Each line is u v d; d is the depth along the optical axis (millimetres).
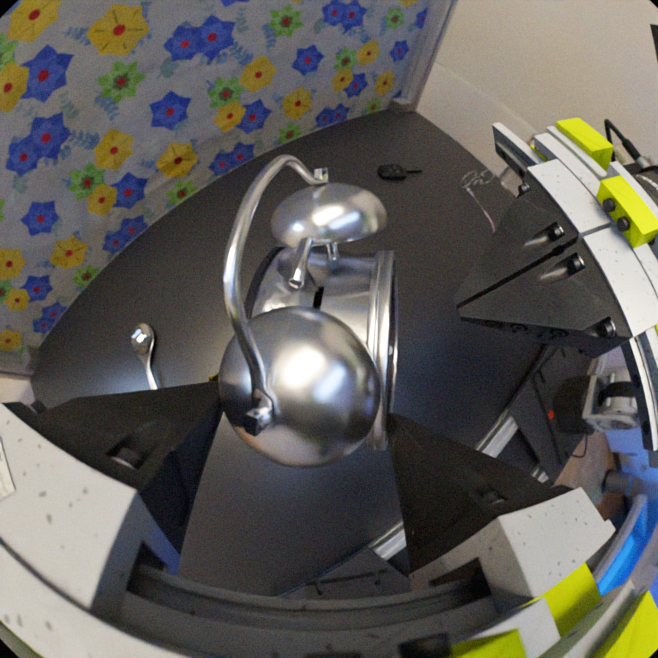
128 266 360
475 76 699
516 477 53
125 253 365
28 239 176
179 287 361
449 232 427
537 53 379
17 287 196
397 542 283
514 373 380
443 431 350
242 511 299
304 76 309
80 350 318
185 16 106
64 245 247
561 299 70
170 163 308
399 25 254
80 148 164
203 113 270
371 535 305
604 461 1119
